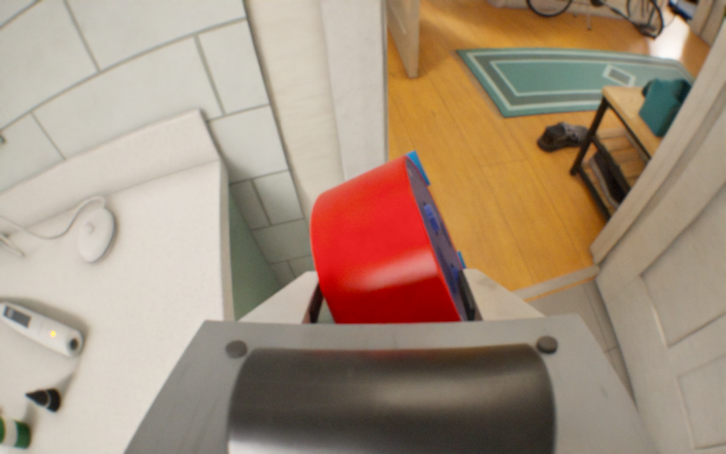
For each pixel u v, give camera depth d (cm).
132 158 34.9
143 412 25.7
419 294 14.5
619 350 105.2
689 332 71.9
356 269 15.2
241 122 36.5
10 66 20.4
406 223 14.9
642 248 89.9
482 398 5.9
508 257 125.9
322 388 6.2
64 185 34.1
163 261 33.0
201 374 8.6
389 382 6.3
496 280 122.0
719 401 57.4
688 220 68.8
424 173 22.7
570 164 146.2
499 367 6.4
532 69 181.3
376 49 32.5
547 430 5.4
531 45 196.5
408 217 14.9
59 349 26.2
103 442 23.9
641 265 91.2
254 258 50.7
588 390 7.3
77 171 33.3
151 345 28.8
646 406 88.5
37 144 28.8
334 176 48.2
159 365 27.9
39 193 33.3
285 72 33.7
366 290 15.0
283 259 60.6
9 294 31.7
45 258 34.0
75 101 27.1
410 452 5.5
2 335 28.8
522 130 156.8
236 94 33.5
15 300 31.2
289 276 65.6
